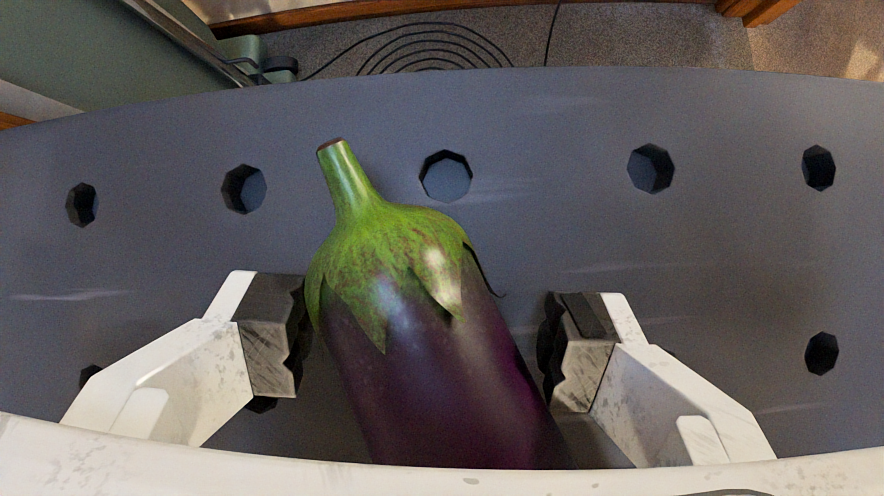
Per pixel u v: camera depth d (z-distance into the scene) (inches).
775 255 4.54
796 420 4.58
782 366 4.57
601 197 4.56
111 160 4.64
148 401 2.33
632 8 37.39
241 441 4.69
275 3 33.96
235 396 3.21
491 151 4.57
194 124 4.61
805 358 5.03
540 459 3.19
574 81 4.53
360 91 4.57
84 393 2.30
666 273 4.57
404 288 3.01
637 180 5.02
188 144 4.62
